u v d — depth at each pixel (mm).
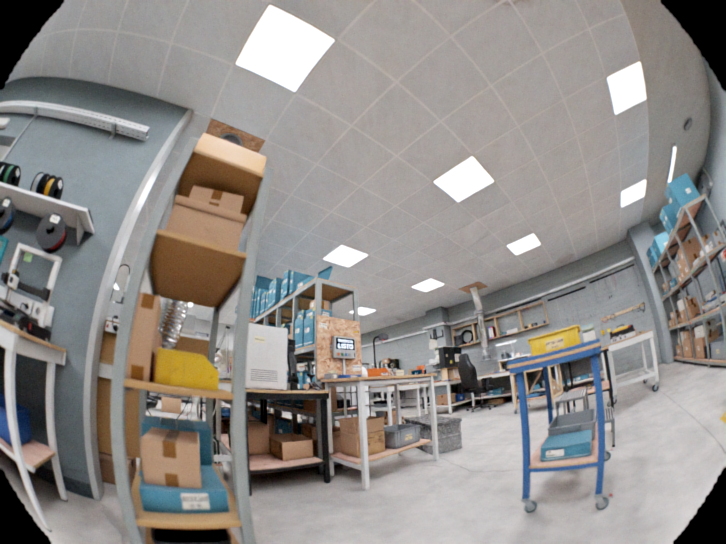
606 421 1169
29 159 580
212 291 1153
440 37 1330
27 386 445
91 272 954
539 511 751
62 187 797
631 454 788
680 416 714
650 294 3144
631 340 2047
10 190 394
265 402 2898
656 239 2539
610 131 1770
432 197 3133
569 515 596
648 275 3110
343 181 2832
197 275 979
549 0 776
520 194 3012
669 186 1446
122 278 4693
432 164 2613
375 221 3584
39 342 459
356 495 1411
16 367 412
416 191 3023
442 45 1392
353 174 2738
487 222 3644
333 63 1554
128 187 1219
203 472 695
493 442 2290
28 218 623
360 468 1602
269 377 1815
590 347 826
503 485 1203
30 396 441
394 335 9265
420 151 2446
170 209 2889
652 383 1955
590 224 3567
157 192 2549
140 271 604
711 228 1702
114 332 1052
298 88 1726
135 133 1249
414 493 1373
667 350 2469
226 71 1459
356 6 1121
